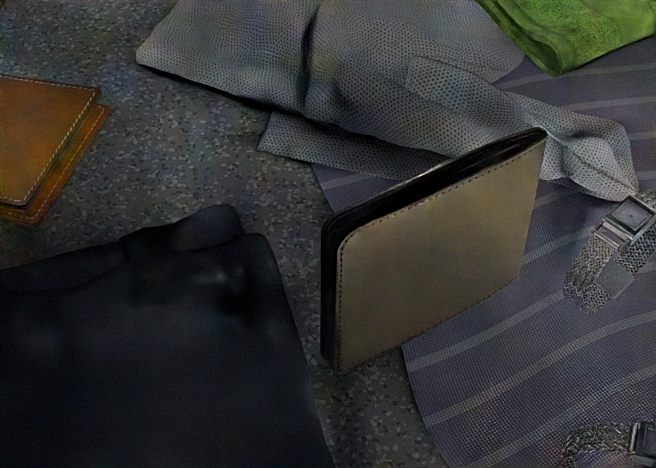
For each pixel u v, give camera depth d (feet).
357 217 1.539
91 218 1.944
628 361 1.755
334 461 1.634
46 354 1.691
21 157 1.974
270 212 1.960
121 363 1.671
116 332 1.724
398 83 2.103
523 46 2.226
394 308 1.682
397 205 1.565
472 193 1.594
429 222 1.580
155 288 1.781
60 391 1.626
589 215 1.964
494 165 1.581
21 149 1.988
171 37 2.220
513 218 1.712
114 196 1.980
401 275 1.632
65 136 2.004
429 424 1.673
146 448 1.572
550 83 2.196
